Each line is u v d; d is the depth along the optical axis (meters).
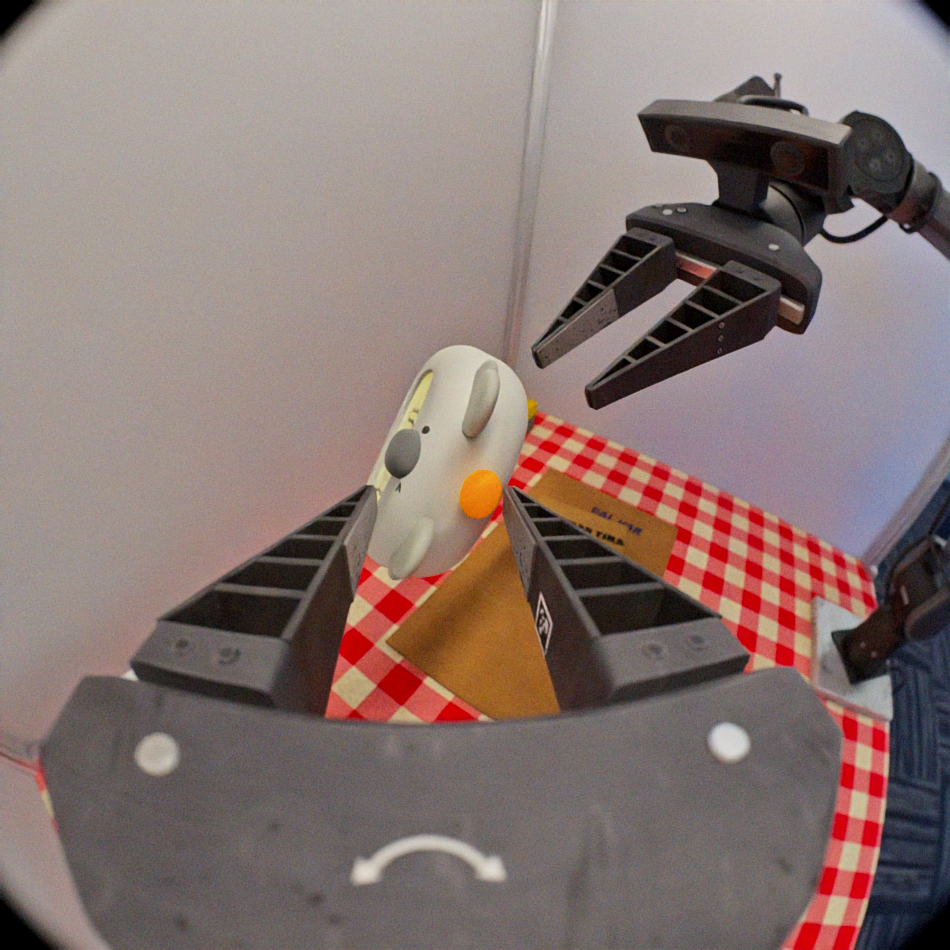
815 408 0.420
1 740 0.102
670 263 0.187
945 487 2.259
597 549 0.106
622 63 0.319
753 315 0.141
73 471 0.180
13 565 0.140
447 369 0.158
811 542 0.484
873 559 0.416
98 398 0.184
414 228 0.377
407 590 0.397
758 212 0.150
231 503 0.328
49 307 0.128
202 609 0.067
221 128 0.166
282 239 0.261
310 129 0.221
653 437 0.611
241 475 0.328
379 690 0.306
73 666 0.194
